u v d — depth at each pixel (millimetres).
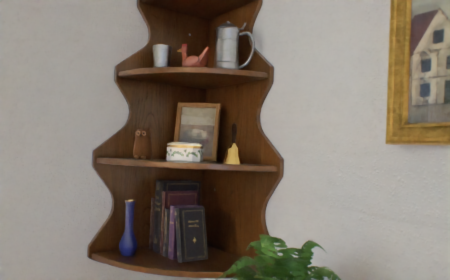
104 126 1407
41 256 1299
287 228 1249
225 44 1348
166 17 1512
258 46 1397
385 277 982
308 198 1187
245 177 1391
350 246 1065
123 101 1443
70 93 1345
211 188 1549
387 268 979
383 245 990
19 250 1265
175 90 1533
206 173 1580
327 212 1130
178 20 1539
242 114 1420
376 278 1001
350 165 1077
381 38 1021
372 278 1010
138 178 1455
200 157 1313
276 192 1294
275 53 1328
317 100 1177
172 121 1527
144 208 1468
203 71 1271
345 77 1103
